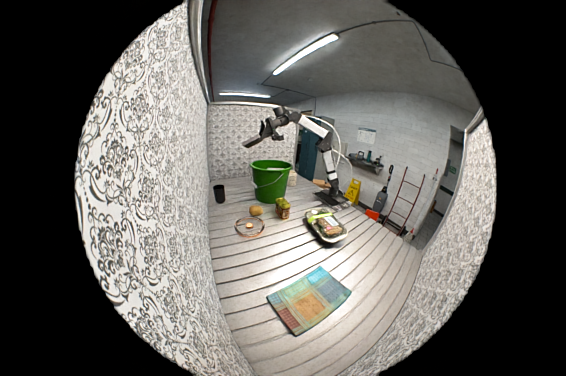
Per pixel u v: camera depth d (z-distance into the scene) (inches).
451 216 8.42
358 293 11.54
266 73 71.30
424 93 31.18
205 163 32.47
